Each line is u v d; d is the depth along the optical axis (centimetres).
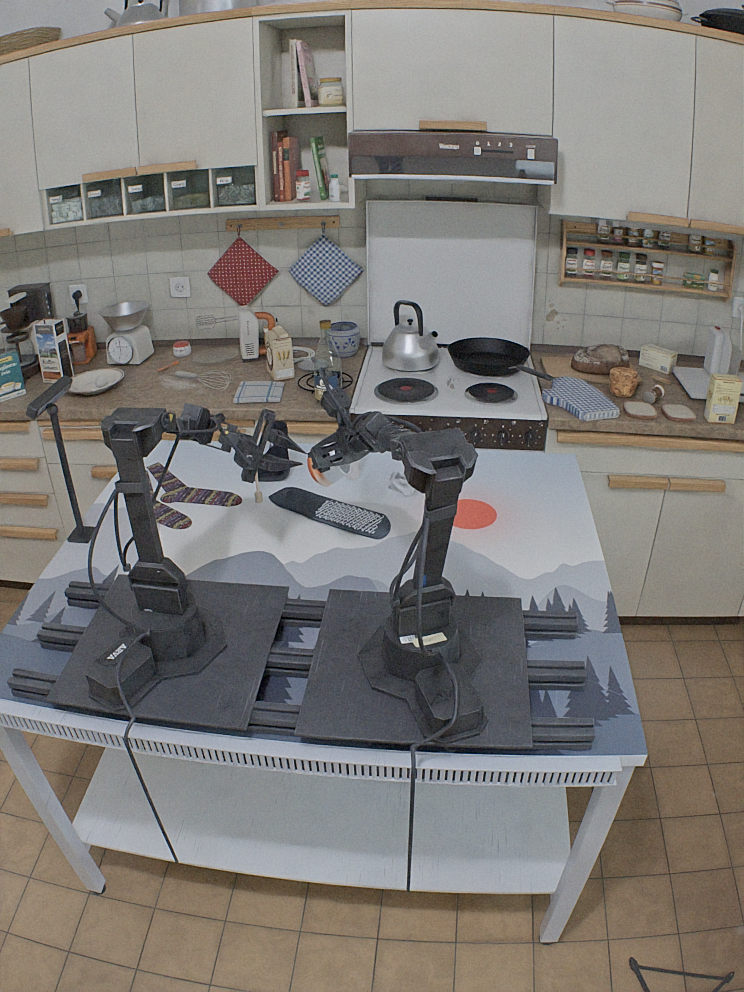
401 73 187.2
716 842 177.2
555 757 112.5
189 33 183.1
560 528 169.6
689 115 182.8
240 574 156.1
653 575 241.4
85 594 143.6
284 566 158.5
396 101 192.1
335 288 254.4
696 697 228.2
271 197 219.2
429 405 220.8
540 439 218.2
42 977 142.1
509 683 121.0
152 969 149.2
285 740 116.6
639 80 179.5
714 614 248.3
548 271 247.4
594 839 127.1
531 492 183.9
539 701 123.1
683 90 178.8
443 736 109.8
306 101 200.3
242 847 160.5
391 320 259.2
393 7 174.9
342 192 230.7
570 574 154.3
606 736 115.1
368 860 157.9
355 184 210.0
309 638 138.6
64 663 131.0
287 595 143.4
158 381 242.8
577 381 230.9
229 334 271.6
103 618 135.9
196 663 124.6
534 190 232.2
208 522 173.9
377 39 181.9
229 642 130.8
